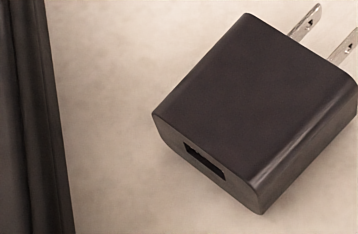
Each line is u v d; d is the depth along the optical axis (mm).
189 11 215
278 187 173
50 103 191
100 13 220
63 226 171
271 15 210
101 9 221
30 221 159
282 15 209
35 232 159
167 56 208
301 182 183
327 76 173
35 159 168
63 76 210
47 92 191
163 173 190
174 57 208
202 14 214
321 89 172
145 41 212
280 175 169
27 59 183
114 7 220
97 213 187
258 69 177
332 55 184
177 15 215
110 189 190
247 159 166
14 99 175
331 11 208
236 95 175
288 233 177
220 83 177
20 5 192
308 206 180
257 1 213
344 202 179
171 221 183
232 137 170
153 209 186
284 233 177
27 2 194
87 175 193
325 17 207
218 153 168
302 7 210
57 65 213
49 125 185
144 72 207
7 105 173
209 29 211
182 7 216
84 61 212
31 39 188
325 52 201
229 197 184
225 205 183
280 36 180
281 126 169
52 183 168
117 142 197
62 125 202
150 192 188
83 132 200
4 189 162
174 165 191
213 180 185
